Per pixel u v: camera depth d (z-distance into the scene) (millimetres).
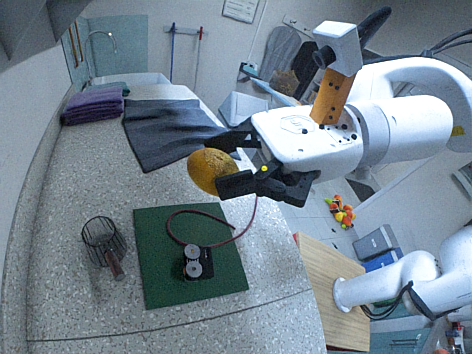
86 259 313
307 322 279
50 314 276
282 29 639
